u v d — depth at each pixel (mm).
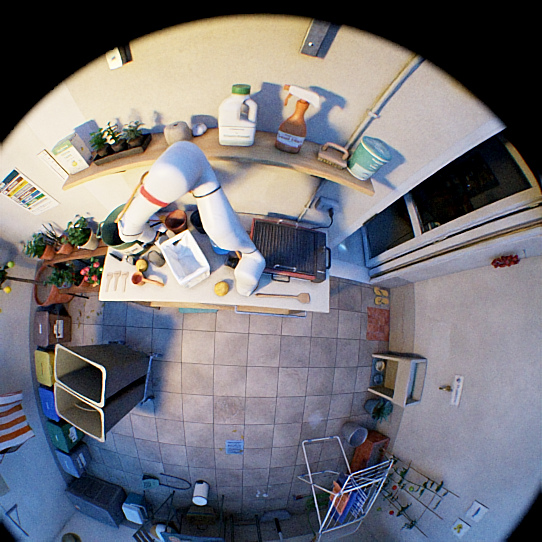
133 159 311
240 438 1788
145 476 1569
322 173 401
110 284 795
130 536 1016
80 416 843
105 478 1505
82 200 525
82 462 1260
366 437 1753
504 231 344
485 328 777
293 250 854
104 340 1546
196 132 317
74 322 1465
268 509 1868
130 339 1598
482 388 748
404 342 1784
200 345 1712
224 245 439
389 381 1968
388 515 1231
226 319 1744
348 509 1031
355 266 1943
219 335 1738
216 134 347
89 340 1510
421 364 1479
